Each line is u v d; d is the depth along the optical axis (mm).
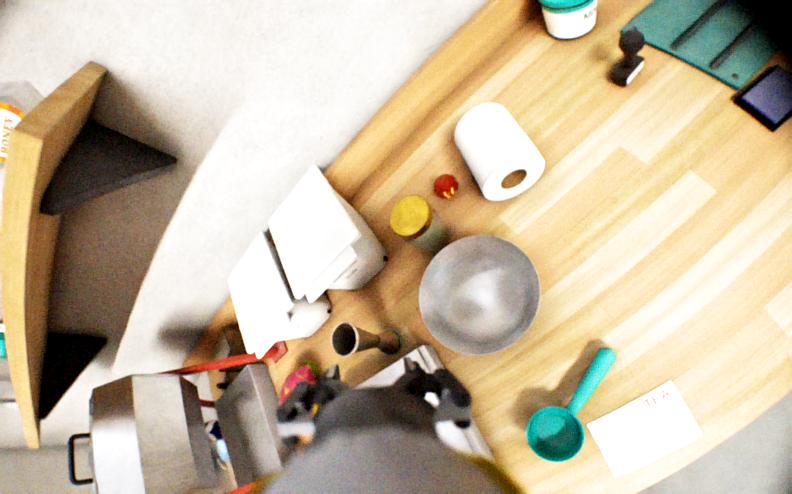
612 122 289
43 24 161
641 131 266
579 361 287
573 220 312
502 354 343
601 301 282
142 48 236
